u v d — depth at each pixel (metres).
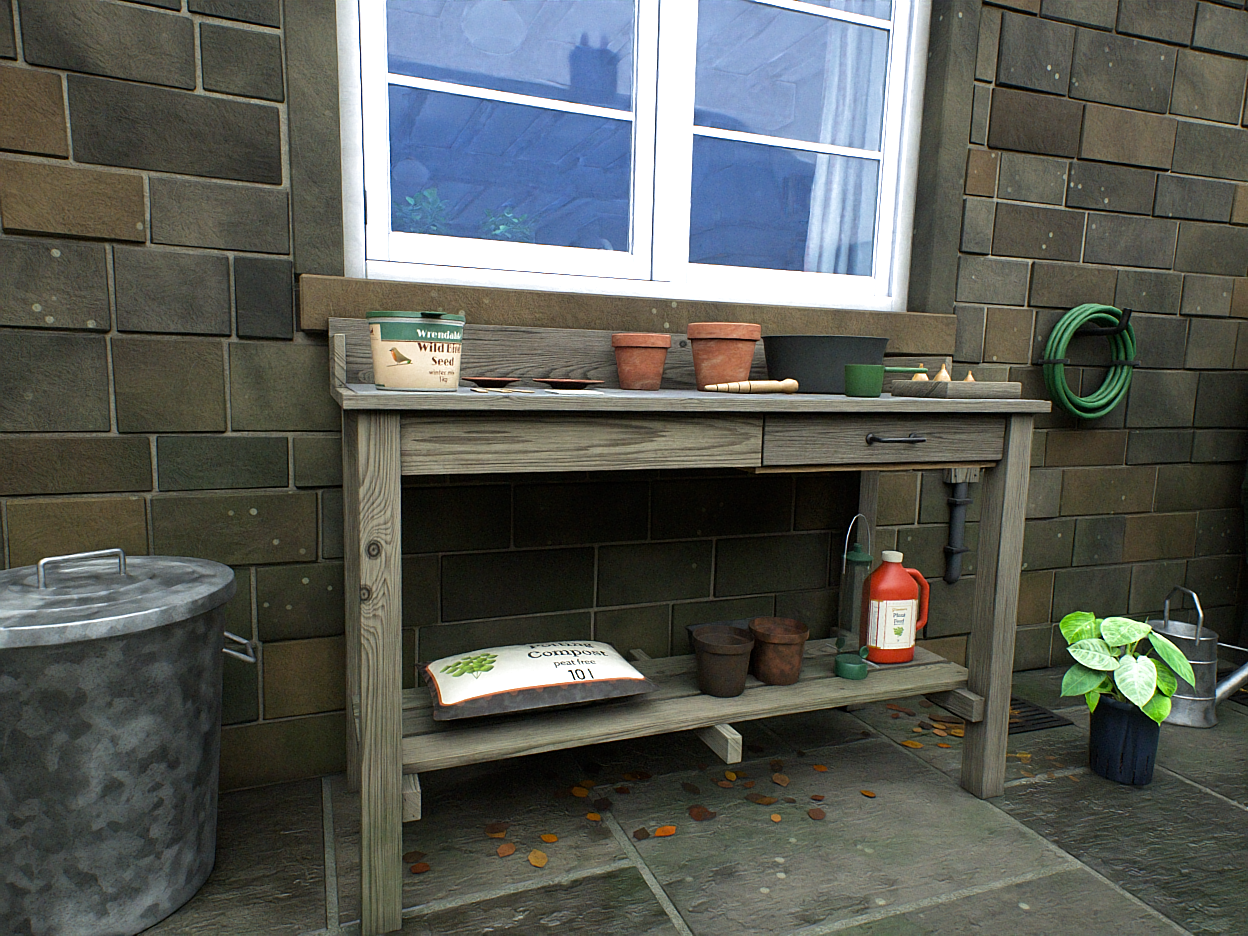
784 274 2.130
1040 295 2.325
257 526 1.637
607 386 1.834
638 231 1.960
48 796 1.181
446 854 1.491
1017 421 1.642
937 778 1.822
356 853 1.490
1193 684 1.791
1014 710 2.192
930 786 1.785
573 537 1.896
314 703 1.725
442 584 1.796
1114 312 2.337
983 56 2.151
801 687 1.692
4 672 1.139
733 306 1.942
